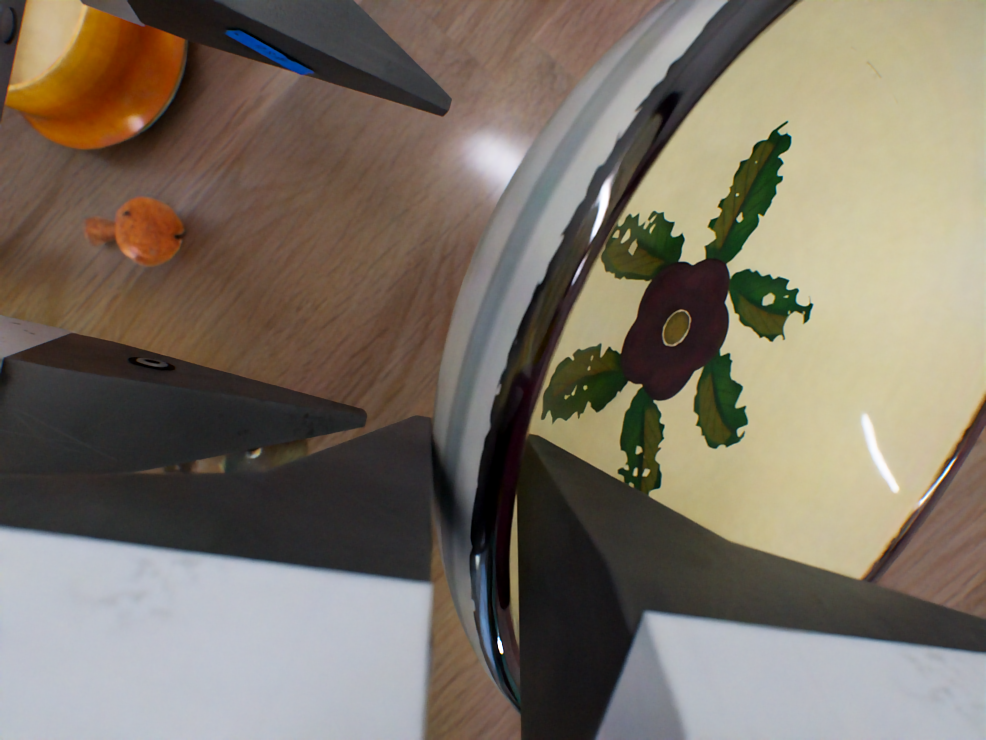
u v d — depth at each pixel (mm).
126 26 334
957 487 330
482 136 364
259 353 391
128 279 404
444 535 93
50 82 323
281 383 390
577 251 72
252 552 50
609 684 54
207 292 396
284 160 384
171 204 397
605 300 135
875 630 58
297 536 53
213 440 123
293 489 63
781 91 127
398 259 375
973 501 329
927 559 334
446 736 381
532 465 99
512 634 93
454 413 86
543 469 92
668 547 67
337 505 61
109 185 404
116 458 115
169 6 117
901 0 114
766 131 134
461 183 367
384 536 56
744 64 114
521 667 84
